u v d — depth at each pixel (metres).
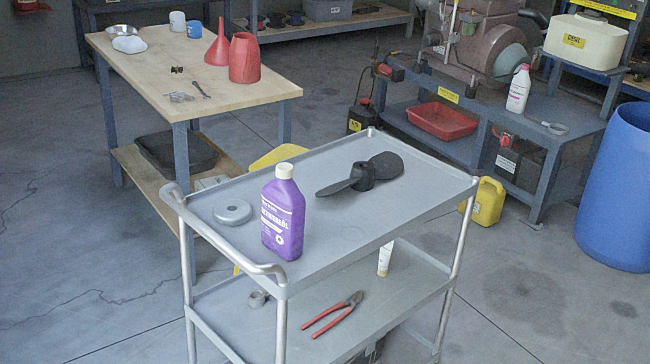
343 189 1.583
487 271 2.760
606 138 2.729
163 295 2.485
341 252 1.426
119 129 3.775
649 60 4.461
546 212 3.238
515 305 2.569
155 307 2.421
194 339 1.787
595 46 2.807
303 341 1.640
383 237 1.469
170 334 2.299
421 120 3.751
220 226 1.487
